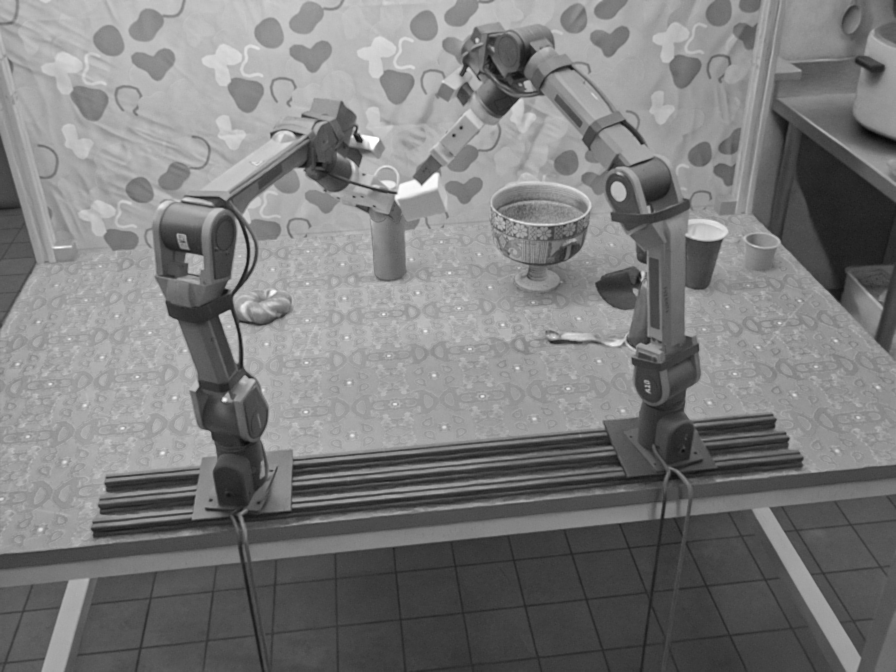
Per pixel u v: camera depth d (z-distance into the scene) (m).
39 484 1.388
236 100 1.916
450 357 1.666
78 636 1.918
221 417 1.251
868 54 2.290
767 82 2.005
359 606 2.230
